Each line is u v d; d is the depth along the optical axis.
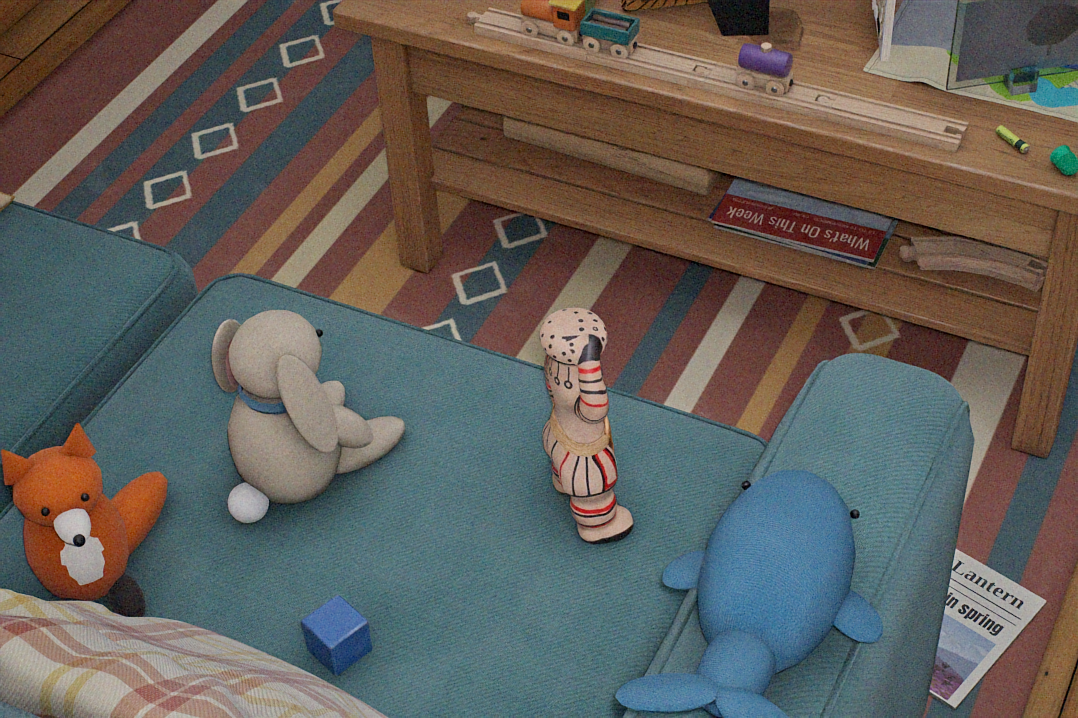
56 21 2.956
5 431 1.696
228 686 1.100
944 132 1.941
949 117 1.978
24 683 1.051
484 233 2.527
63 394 1.738
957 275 2.212
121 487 1.631
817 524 1.238
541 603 1.518
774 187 2.326
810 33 2.102
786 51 2.078
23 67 2.867
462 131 2.457
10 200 1.927
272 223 2.561
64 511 1.433
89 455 1.454
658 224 2.303
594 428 1.499
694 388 2.295
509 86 2.185
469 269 2.474
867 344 2.339
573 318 1.443
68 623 1.113
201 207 2.593
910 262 2.232
